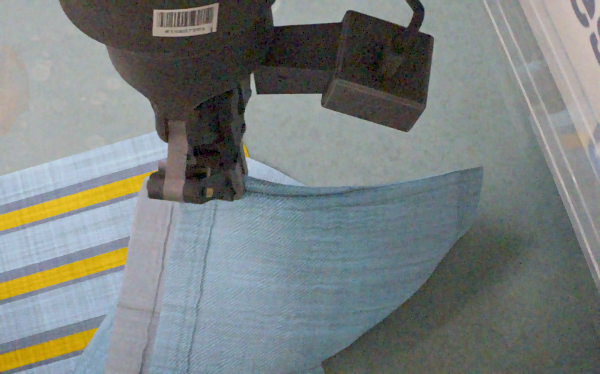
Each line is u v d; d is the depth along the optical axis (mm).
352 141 687
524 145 680
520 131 681
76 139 686
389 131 691
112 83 705
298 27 477
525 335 629
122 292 588
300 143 686
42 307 632
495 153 684
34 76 707
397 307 619
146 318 589
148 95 457
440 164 680
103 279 641
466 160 682
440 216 619
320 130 691
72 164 676
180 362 582
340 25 472
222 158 528
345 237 588
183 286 589
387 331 630
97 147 684
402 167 679
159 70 438
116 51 443
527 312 635
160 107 461
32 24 726
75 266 645
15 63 712
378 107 462
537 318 633
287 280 585
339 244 588
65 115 694
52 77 707
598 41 254
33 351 619
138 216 588
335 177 676
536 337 628
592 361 621
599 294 607
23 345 621
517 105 675
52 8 732
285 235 578
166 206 587
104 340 620
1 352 618
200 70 439
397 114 464
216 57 436
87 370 611
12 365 615
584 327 631
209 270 588
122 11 389
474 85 707
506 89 688
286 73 468
